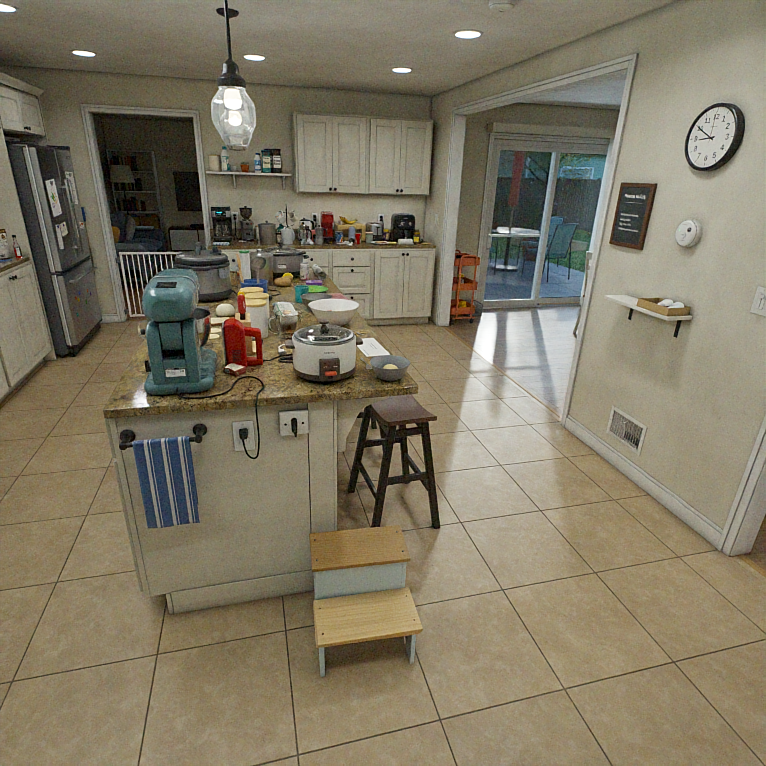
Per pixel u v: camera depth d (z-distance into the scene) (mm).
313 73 4473
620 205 2862
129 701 1636
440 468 2998
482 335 5556
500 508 2652
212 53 3825
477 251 6360
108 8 2813
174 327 1596
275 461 1821
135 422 1636
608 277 3024
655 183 2613
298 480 1877
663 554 2360
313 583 2078
